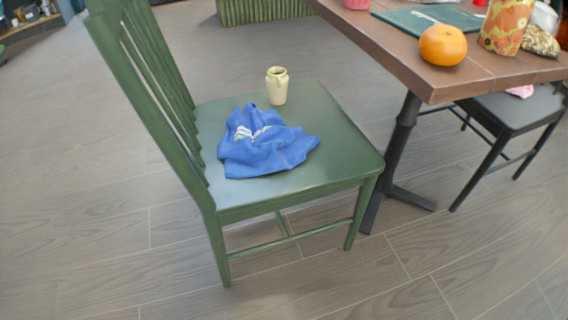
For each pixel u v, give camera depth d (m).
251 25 2.419
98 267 0.939
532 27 0.423
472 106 0.849
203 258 0.965
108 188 1.191
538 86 0.878
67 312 0.821
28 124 1.564
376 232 1.013
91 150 1.367
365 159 0.647
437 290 0.853
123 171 1.259
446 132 1.379
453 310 0.804
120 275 0.920
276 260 0.954
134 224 1.063
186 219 1.076
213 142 0.703
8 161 1.338
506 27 0.373
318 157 0.656
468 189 0.942
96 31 0.269
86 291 0.876
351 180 0.622
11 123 1.590
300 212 1.085
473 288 0.845
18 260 0.941
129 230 1.045
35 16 2.722
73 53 2.270
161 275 0.923
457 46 0.339
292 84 0.876
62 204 1.134
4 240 1.000
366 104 1.553
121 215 1.093
